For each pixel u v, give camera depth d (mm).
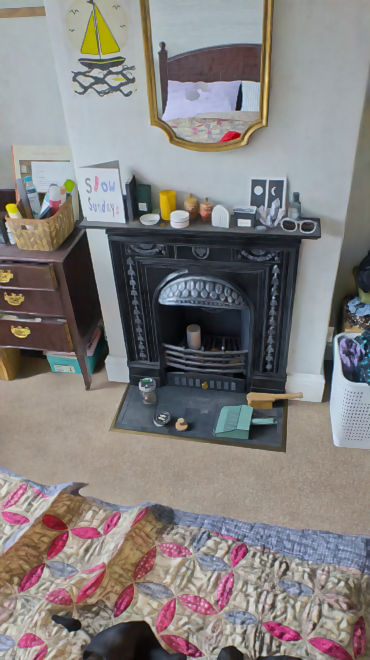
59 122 2176
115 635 1055
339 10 1461
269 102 1662
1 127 2241
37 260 2096
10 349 2596
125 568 1238
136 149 1853
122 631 1063
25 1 1881
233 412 2433
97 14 1588
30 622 1108
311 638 1088
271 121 1699
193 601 1179
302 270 2043
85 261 2385
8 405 2555
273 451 2249
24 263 2320
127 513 1386
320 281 2059
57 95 2103
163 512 1416
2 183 2424
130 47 1633
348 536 1349
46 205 2138
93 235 2129
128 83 1706
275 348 2303
